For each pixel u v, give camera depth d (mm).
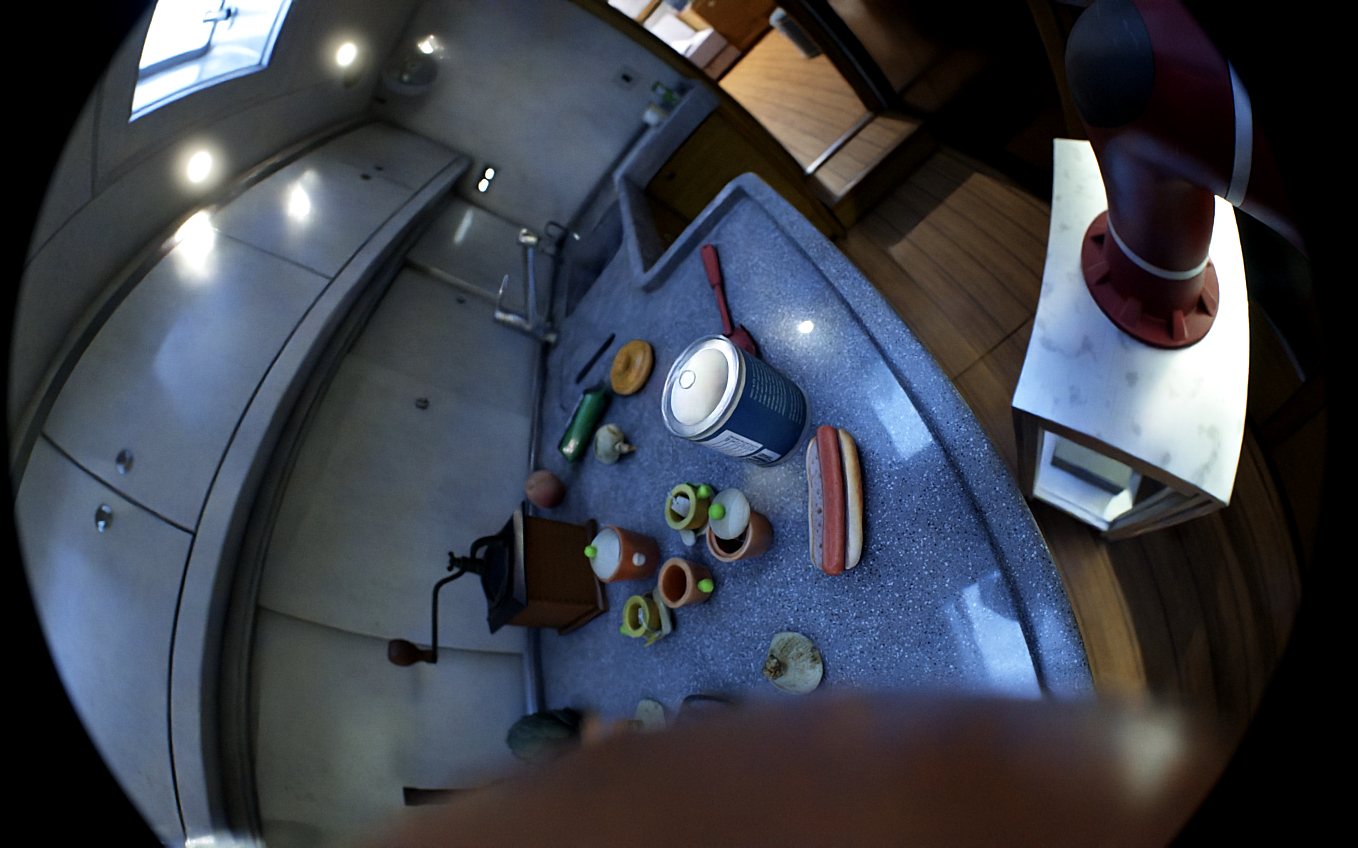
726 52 2724
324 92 611
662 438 566
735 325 516
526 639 675
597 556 446
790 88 1950
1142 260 159
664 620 418
